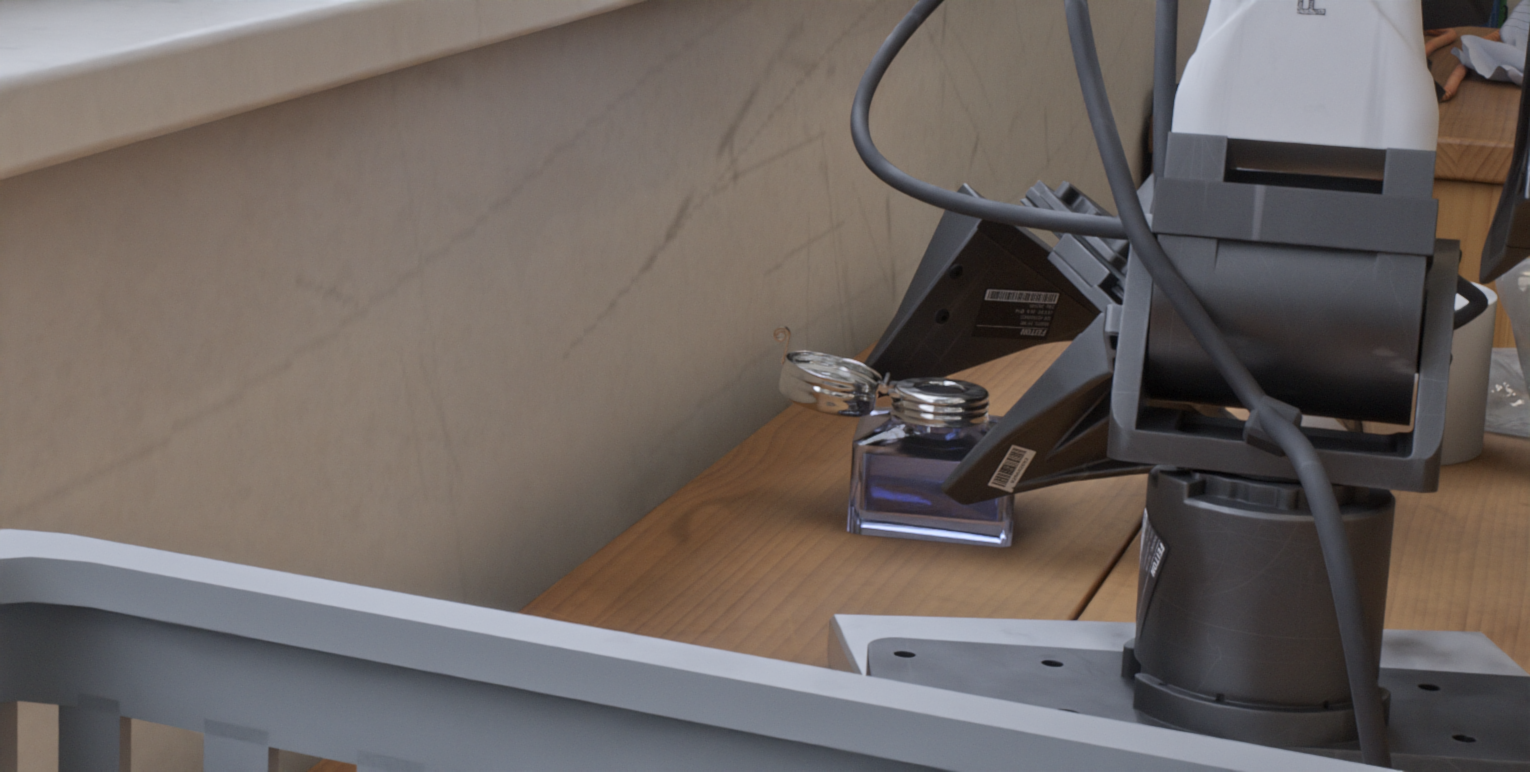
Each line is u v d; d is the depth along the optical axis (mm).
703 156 1140
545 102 974
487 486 961
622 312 1070
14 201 667
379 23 768
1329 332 758
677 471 1151
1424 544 1036
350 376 850
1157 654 778
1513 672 852
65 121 623
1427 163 752
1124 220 774
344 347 844
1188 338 771
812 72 1271
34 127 612
